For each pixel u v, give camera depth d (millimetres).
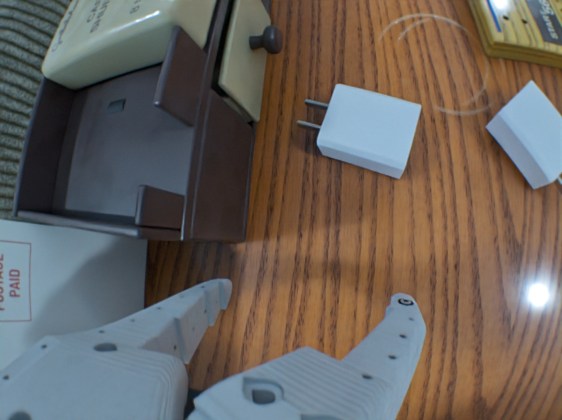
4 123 184
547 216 113
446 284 127
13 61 178
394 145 121
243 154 148
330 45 163
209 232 119
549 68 117
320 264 148
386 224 140
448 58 140
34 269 105
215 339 160
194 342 82
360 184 147
